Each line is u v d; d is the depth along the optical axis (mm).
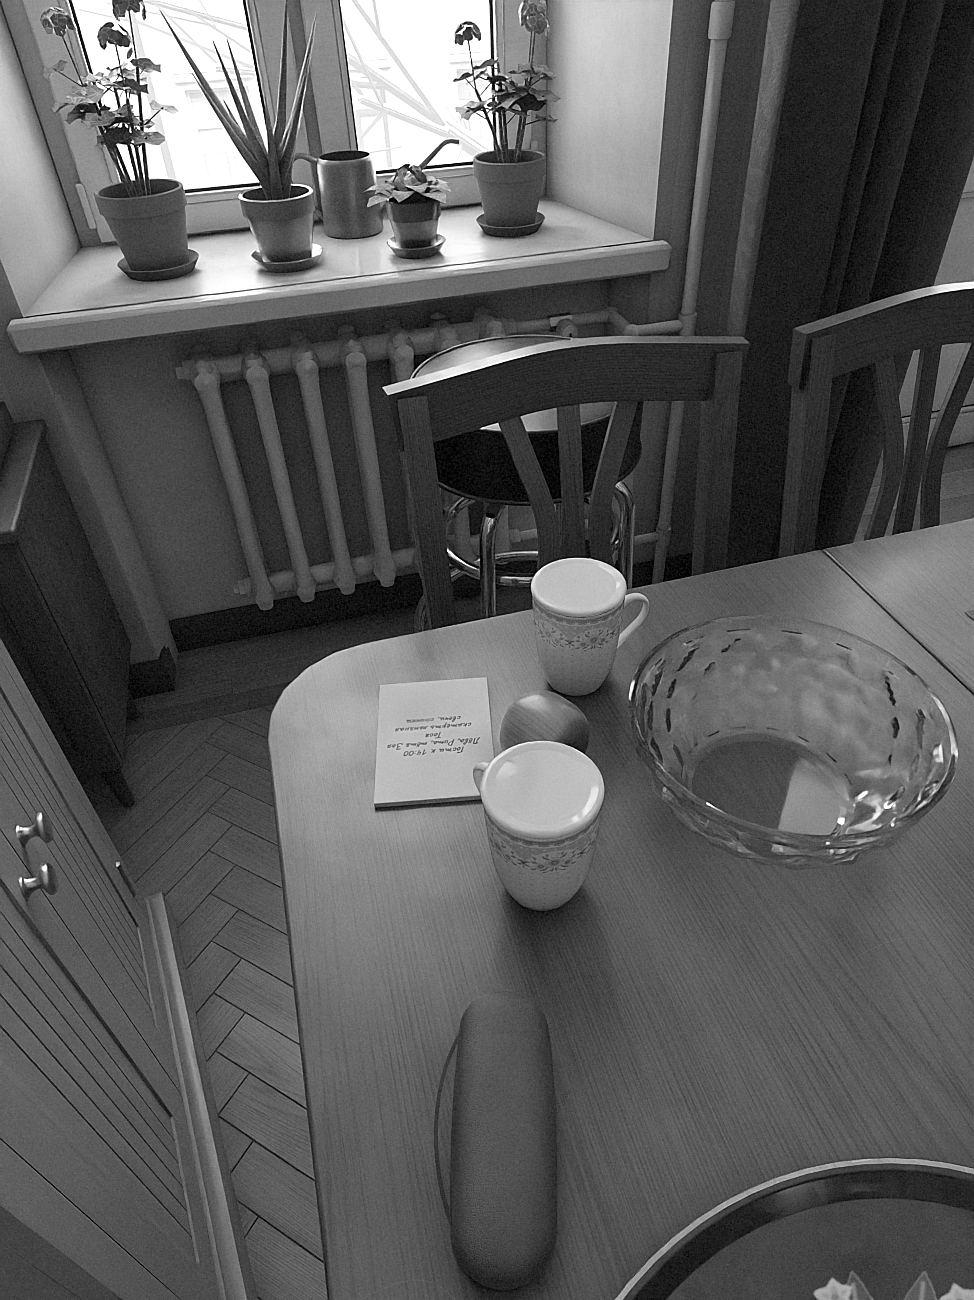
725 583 937
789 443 1078
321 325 1673
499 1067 509
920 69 1302
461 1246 446
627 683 820
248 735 1829
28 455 1378
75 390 1585
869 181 1445
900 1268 458
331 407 1784
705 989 584
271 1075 1283
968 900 629
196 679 1973
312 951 615
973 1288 451
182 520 1850
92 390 1630
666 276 1662
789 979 587
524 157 1663
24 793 912
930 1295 449
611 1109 527
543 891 598
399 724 779
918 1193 482
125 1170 810
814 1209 480
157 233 1467
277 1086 1271
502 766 595
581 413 1203
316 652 2032
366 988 593
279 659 2017
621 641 812
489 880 656
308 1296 1075
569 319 1691
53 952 811
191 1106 1168
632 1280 448
